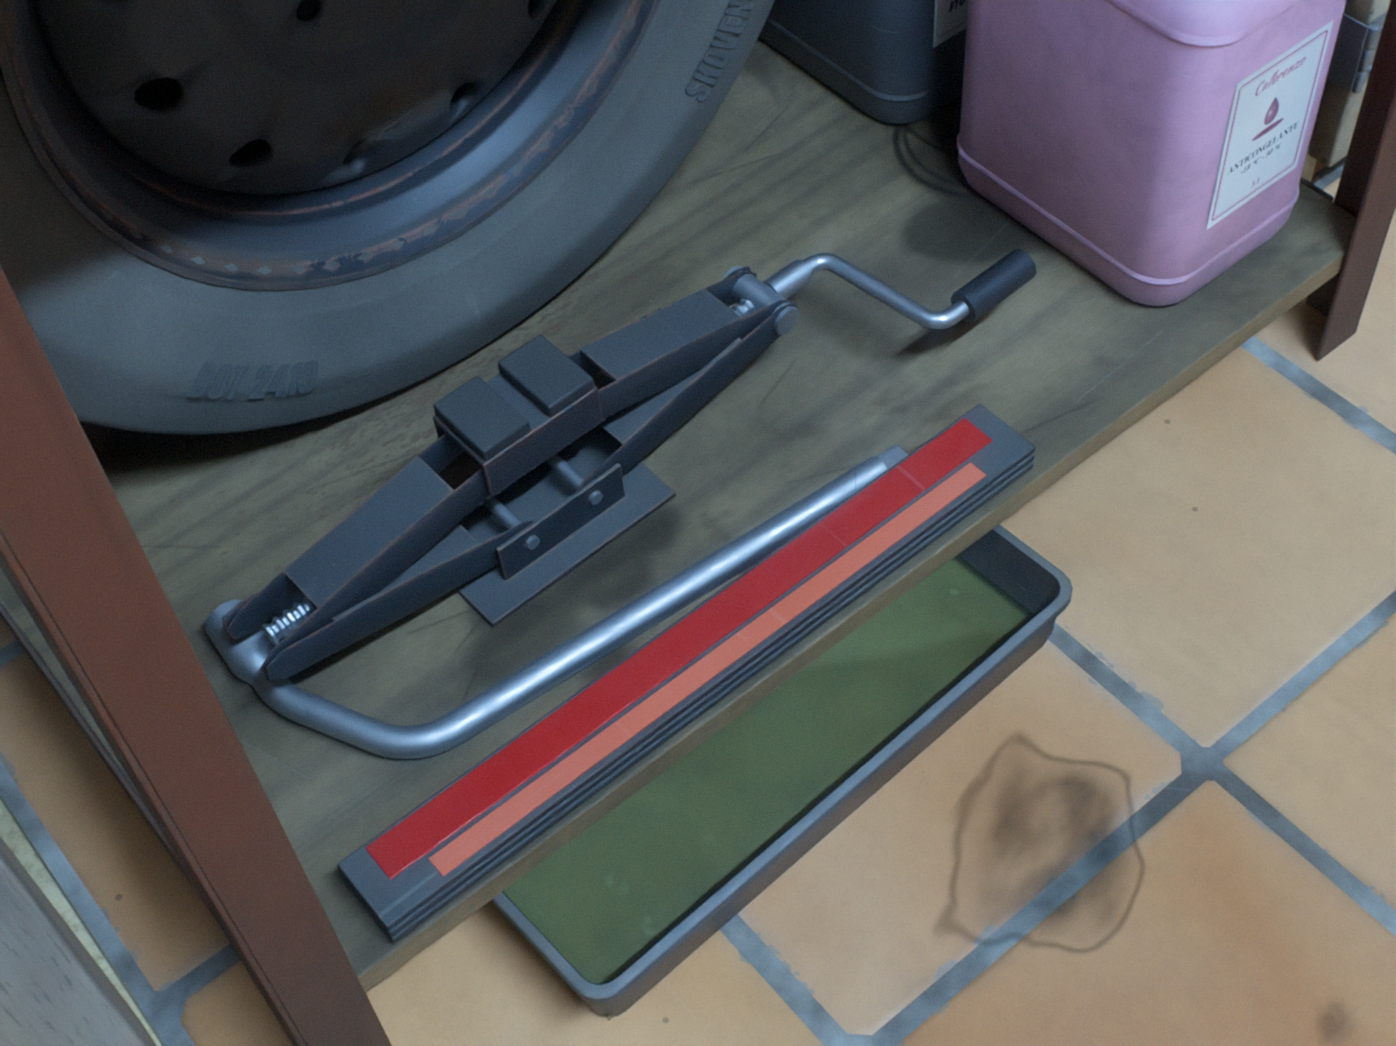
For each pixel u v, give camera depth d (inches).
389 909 33.95
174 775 26.64
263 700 37.58
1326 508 44.14
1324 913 37.82
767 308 40.71
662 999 37.50
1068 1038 36.51
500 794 35.24
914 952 37.81
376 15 36.96
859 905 38.52
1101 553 43.71
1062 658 41.96
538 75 40.81
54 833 40.68
